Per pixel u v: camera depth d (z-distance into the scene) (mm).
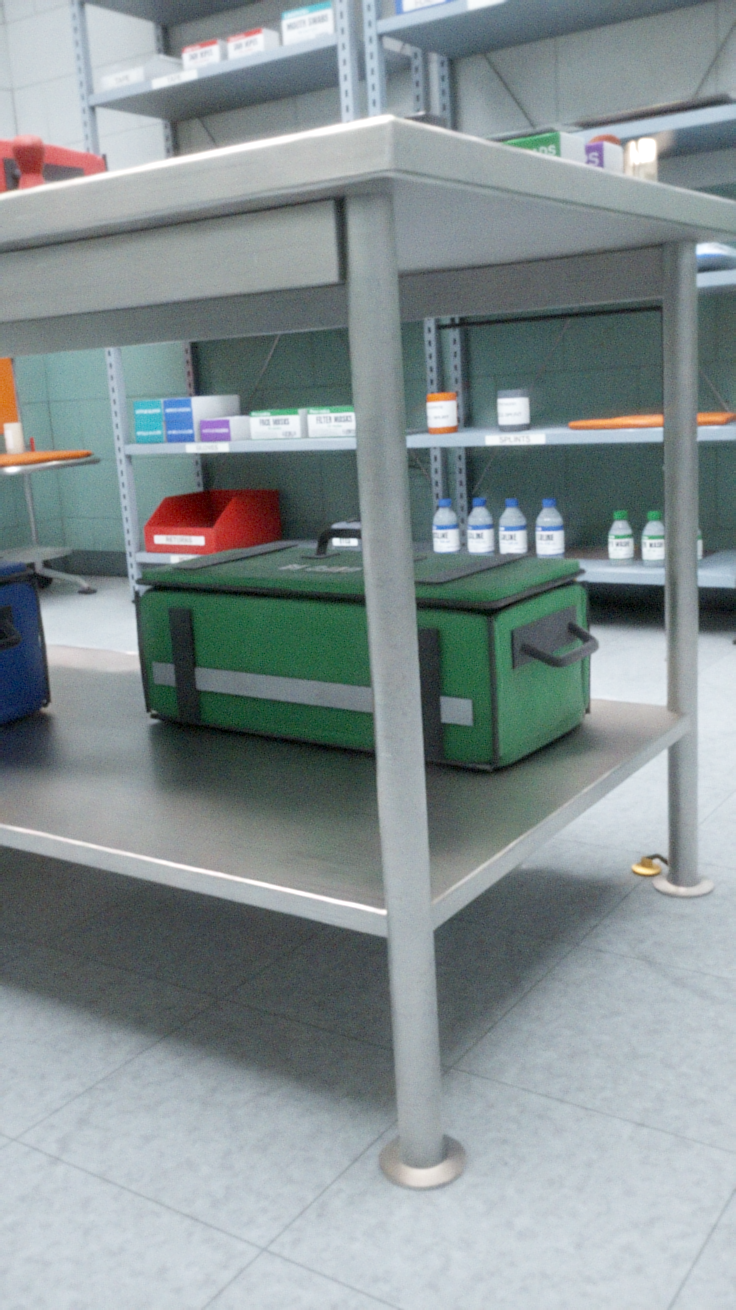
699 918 1541
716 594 3386
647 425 3013
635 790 2012
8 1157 1146
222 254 978
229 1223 1036
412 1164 1079
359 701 1455
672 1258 963
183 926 1613
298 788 1372
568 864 1732
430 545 3785
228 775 1433
